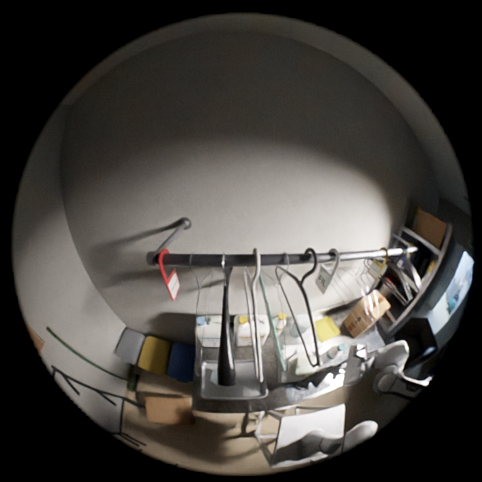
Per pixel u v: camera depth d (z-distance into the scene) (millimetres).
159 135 311
